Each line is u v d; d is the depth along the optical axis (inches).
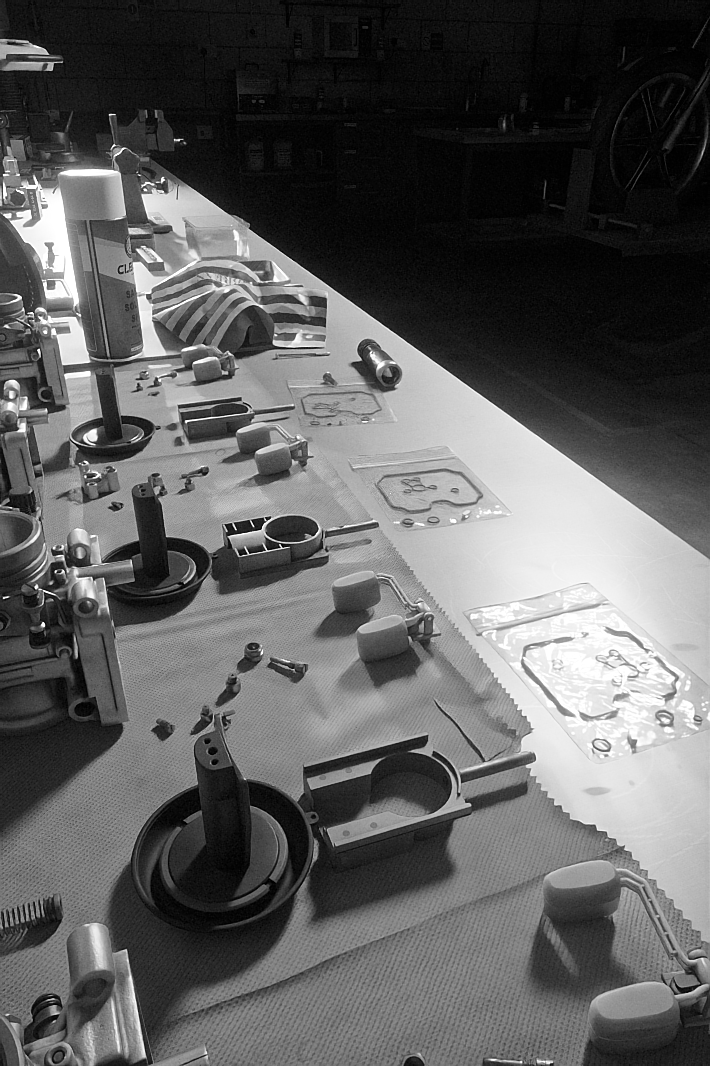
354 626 18.16
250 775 14.28
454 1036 10.44
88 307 32.74
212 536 21.60
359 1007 10.75
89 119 242.69
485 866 12.69
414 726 15.38
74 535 15.26
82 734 15.12
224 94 251.95
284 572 20.04
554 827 13.36
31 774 14.25
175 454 26.07
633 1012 9.91
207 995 10.88
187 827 12.89
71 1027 7.75
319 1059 10.18
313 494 23.75
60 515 22.52
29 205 66.12
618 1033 9.90
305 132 264.99
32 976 11.04
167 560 18.91
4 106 123.81
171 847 12.56
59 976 11.05
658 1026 9.87
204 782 11.27
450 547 21.27
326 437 27.60
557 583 19.82
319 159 263.82
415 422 28.88
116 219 31.41
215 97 251.49
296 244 222.82
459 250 200.42
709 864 12.79
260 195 253.55
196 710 15.74
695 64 125.50
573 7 275.89
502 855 12.87
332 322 40.33
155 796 13.85
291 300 37.03
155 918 11.85
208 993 10.90
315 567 20.26
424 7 259.67
